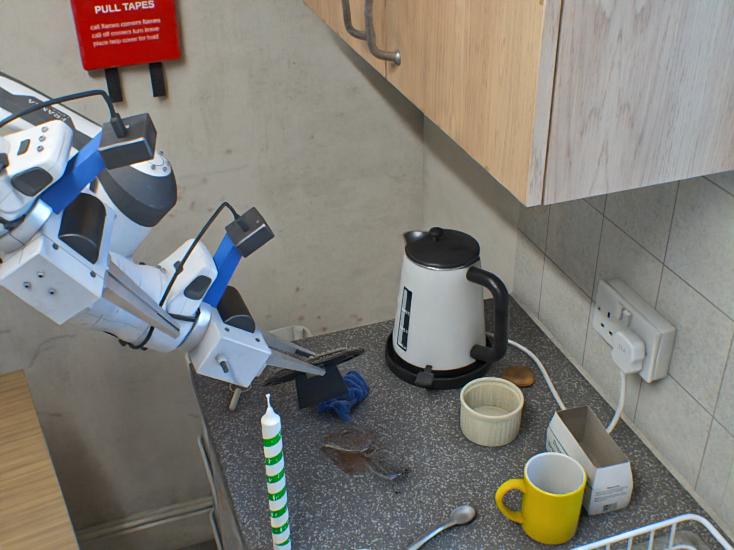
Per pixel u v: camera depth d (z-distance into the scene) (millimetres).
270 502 1130
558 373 1504
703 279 1161
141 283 975
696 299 1183
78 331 1963
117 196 959
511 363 1529
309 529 1226
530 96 876
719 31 899
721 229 1110
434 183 2001
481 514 1245
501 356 1423
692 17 879
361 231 2081
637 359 1255
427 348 1448
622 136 924
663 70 900
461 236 1446
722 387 1167
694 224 1157
